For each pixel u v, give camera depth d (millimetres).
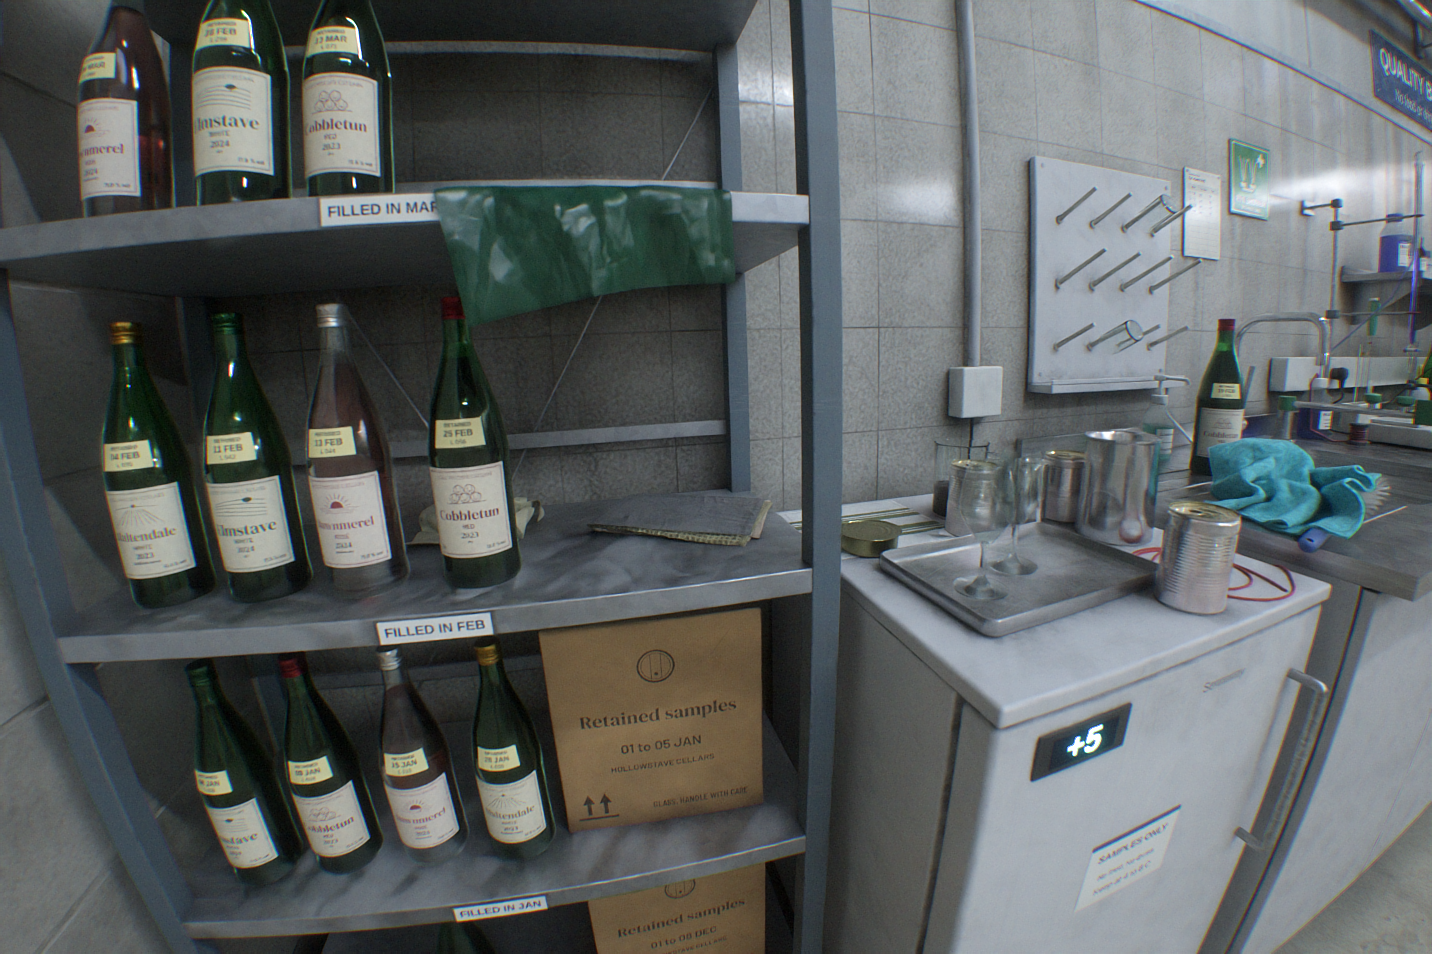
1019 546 725
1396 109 1367
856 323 980
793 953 731
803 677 634
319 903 533
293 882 556
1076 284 1065
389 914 535
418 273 685
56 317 499
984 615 543
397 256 565
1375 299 1220
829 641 606
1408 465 908
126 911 469
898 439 1040
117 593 514
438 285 804
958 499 773
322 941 849
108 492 457
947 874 468
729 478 925
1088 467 738
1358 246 1377
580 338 845
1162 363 1166
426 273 691
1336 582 540
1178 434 1220
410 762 577
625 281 482
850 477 1028
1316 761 547
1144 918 550
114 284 519
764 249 656
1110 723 439
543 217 446
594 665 634
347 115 453
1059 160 1010
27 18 414
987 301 1042
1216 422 906
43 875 382
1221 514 505
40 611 399
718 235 497
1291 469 721
